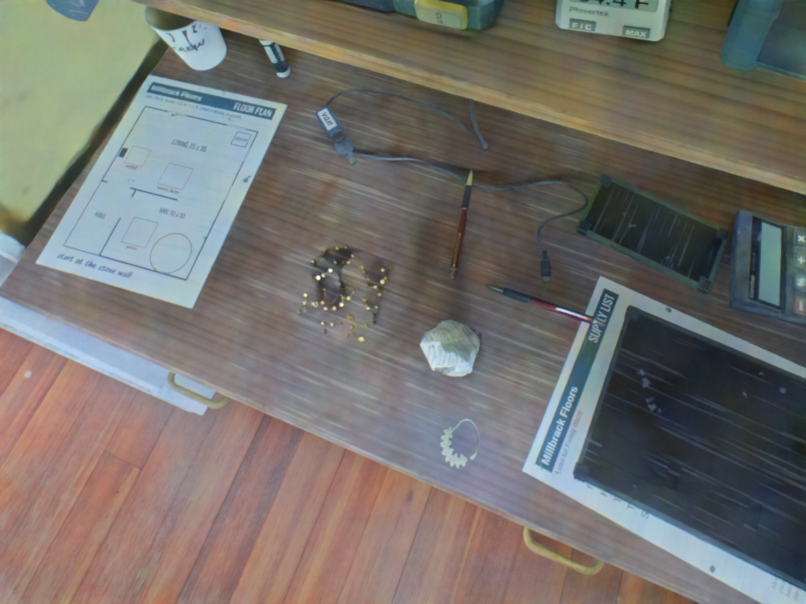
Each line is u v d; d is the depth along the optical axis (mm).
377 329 831
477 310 834
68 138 985
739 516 695
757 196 885
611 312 821
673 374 770
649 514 712
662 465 723
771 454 723
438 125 972
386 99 1001
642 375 771
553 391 781
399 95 998
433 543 1335
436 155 948
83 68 979
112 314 863
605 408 757
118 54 1034
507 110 978
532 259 862
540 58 563
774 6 478
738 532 689
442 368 779
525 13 589
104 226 925
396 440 766
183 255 896
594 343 804
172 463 1441
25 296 883
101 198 947
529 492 731
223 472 1425
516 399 779
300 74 1035
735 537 687
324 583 1314
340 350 821
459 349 770
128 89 1072
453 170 934
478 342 780
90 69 991
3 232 922
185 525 1380
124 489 1421
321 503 1383
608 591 1277
